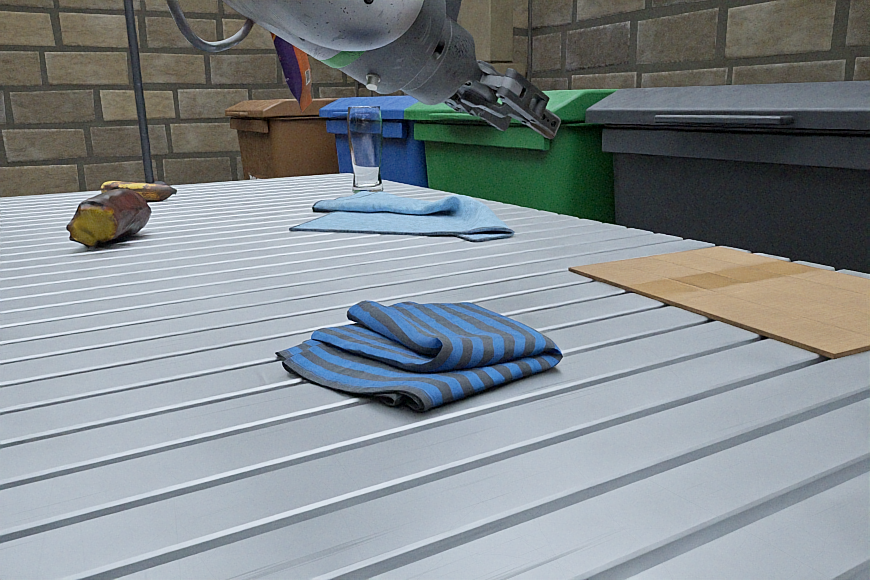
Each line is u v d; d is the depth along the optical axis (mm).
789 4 1825
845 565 272
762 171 1057
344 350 494
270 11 432
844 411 403
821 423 389
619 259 789
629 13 2297
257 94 3528
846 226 965
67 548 292
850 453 356
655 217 1254
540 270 746
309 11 407
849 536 289
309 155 2568
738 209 1105
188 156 3433
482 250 851
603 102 1303
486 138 1542
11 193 3106
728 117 1019
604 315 590
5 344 555
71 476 349
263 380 465
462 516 309
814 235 1006
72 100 3147
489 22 2644
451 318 522
